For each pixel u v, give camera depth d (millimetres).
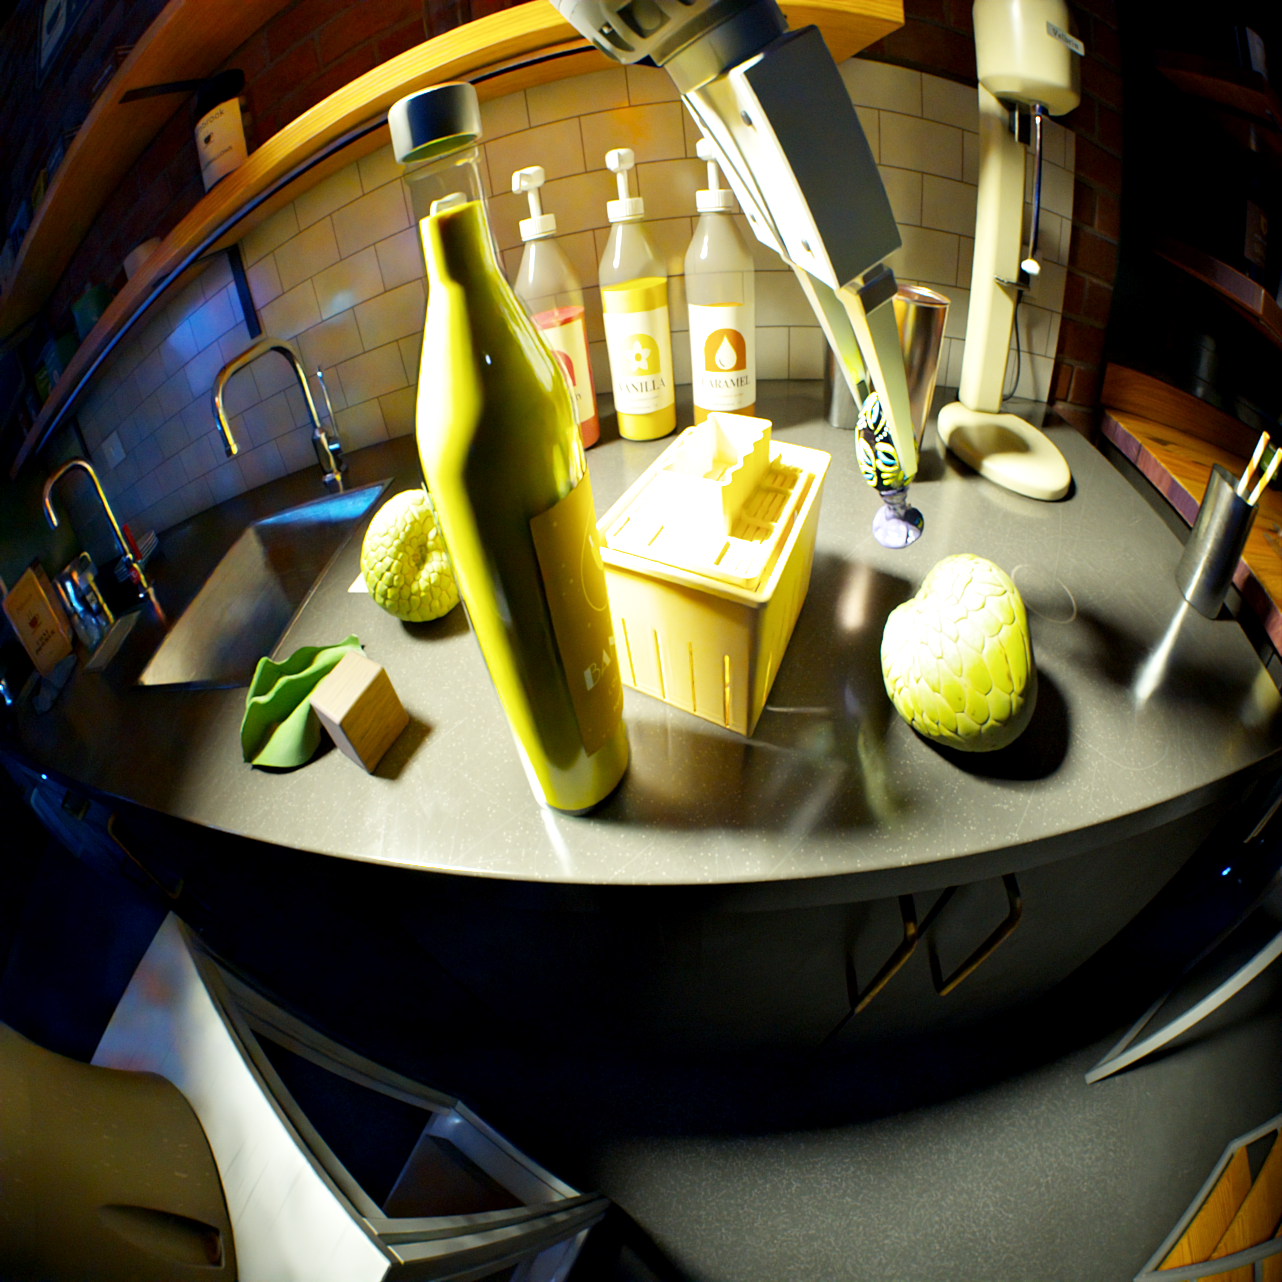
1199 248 339
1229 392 467
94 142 216
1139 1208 353
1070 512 431
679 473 297
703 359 540
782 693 330
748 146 156
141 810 342
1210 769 204
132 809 351
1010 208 380
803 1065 869
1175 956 681
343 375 743
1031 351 611
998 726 228
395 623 443
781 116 124
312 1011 1014
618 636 322
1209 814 281
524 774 316
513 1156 713
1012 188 364
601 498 533
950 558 259
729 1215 700
